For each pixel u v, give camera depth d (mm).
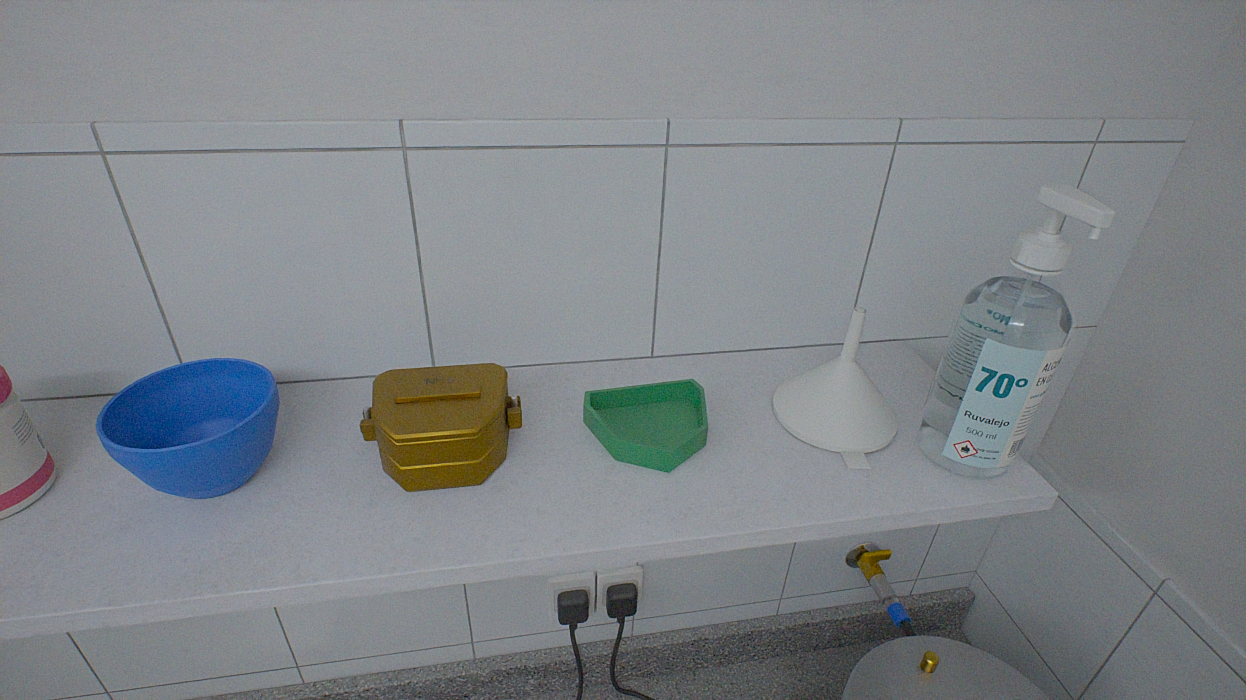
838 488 487
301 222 501
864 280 627
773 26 497
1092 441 734
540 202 528
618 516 455
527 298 571
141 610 384
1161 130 601
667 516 457
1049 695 807
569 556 428
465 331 577
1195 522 626
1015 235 632
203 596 389
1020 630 849
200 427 487
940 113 560
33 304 496
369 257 525
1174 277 632
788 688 874
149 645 706
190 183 472
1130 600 690
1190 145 609
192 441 482
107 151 451
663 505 466
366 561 414
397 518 445
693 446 504
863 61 524
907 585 915
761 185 556
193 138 457
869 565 827
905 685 637
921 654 669
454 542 430
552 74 486
